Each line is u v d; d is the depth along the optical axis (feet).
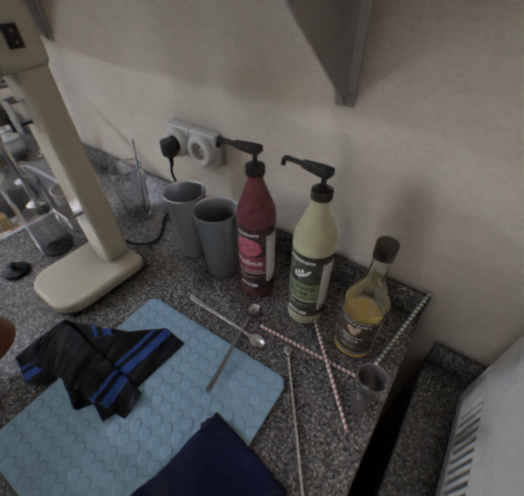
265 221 1.779
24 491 1.417
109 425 1.614
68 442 1.558
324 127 1.769
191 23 1.886
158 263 2.470
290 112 1.840
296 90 1.741
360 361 1.879
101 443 1.555
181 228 2.283
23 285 2.309
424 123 1.466
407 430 1.961
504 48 1.170
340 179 1.901
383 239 1.421
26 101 1.557
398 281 2.088
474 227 1.603
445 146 1.470
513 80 1.206
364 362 1.874
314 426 1.622
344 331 1.783
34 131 1.717
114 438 1.571
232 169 2.406
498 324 1.839
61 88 3.198
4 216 3.199
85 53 2.644
